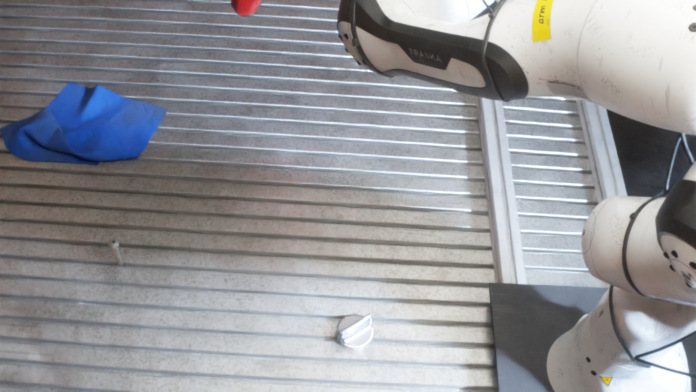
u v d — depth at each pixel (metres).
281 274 1.201
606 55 0.509
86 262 1.183
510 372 1.076
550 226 1.290
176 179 1.298
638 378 0.965
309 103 1.409
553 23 0.548
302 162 1.326
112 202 1.245
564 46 0.544
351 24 0.713
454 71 0.633
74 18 1.501
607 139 1.366
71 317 1.117
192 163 1.316
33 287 1.140
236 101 1.398
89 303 1.145
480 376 1.119
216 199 1.280
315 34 1.521
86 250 1.187
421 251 1.239
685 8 0.472
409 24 0.665
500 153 1.329
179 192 1.268
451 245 1.255
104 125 1.323
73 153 1.274
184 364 1.091
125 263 1.182
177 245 1.207
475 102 1.446
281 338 1.142
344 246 1.233
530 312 1.136
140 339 1.107
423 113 1.418
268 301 1.163
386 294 1.187
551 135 1.414
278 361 1.107
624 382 0.971
